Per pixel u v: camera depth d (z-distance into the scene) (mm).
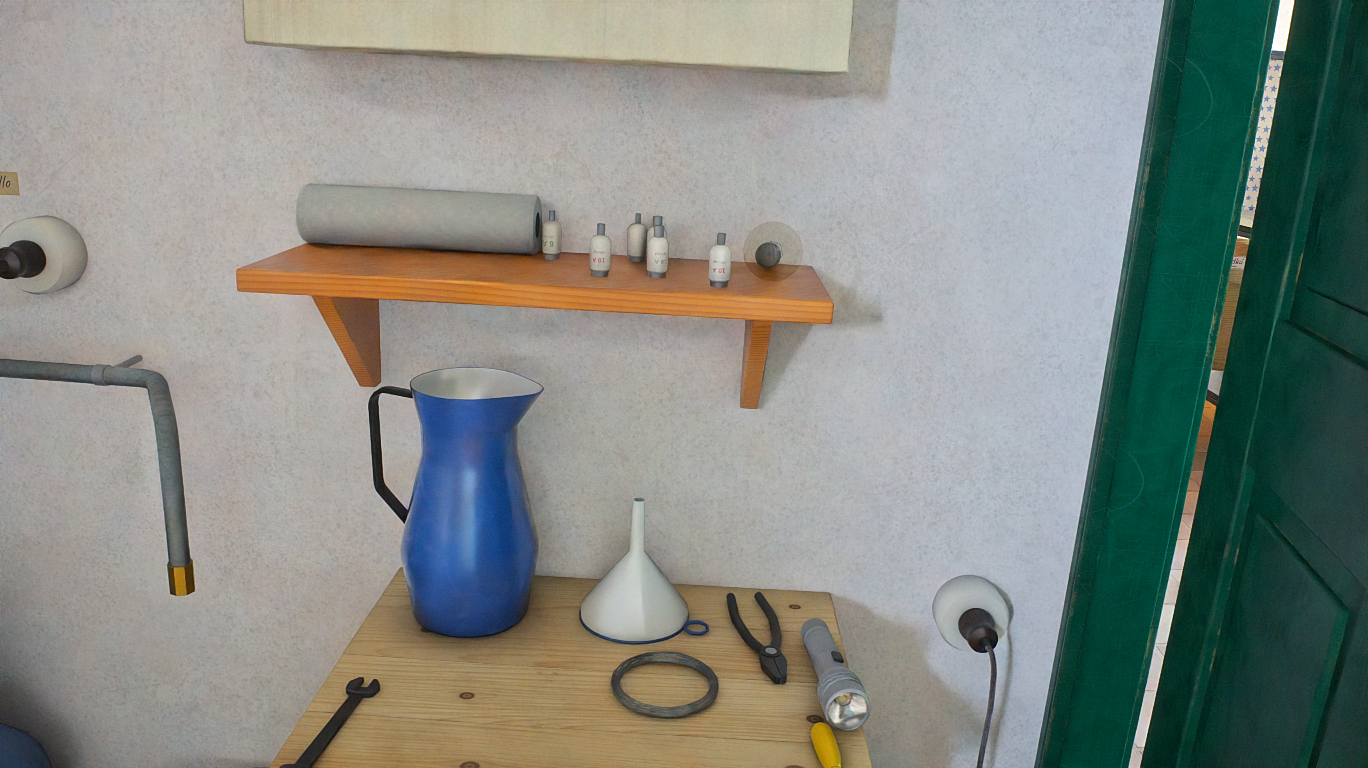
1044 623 1218
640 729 927
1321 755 771
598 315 1127
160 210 1106
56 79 1070
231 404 1166
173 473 1000
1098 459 1130
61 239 1079
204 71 1065
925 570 1203
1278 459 917
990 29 1035
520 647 1051
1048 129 1061
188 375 1158
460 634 1053
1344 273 833
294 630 1246
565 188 1090
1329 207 874
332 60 1059
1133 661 1204
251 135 1082
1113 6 1025
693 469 1174
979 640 1128
